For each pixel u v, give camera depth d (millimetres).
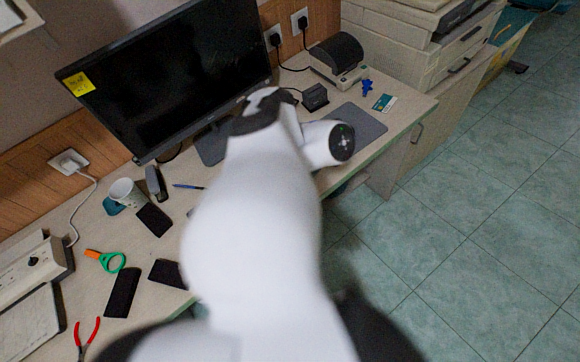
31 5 419
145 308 704
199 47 724
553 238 1266
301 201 189
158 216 825
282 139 287
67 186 945
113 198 804
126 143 768
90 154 923
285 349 139
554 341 1072
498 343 1101
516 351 1077
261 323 152
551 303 1138
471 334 1133
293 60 1162
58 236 888
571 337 1069
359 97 967
